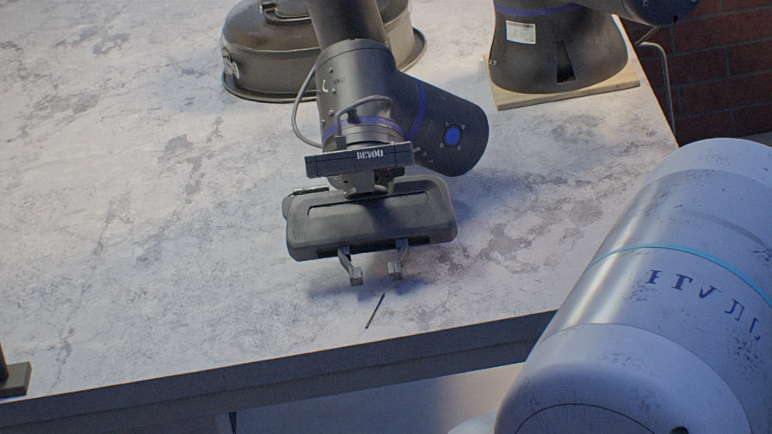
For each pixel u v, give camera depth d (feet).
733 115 14.794
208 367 7.525
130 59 10.773
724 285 2.597
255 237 8.489
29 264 8.622
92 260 8.552
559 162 8.658
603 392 2.450
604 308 2.564
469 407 10.590
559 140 8.868
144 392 7.543
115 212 8.970
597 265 2.695
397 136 8.015
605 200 8.246
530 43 9.255
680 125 14.808
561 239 7.994
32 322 8.110
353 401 10.850
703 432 2.437
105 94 10.353
